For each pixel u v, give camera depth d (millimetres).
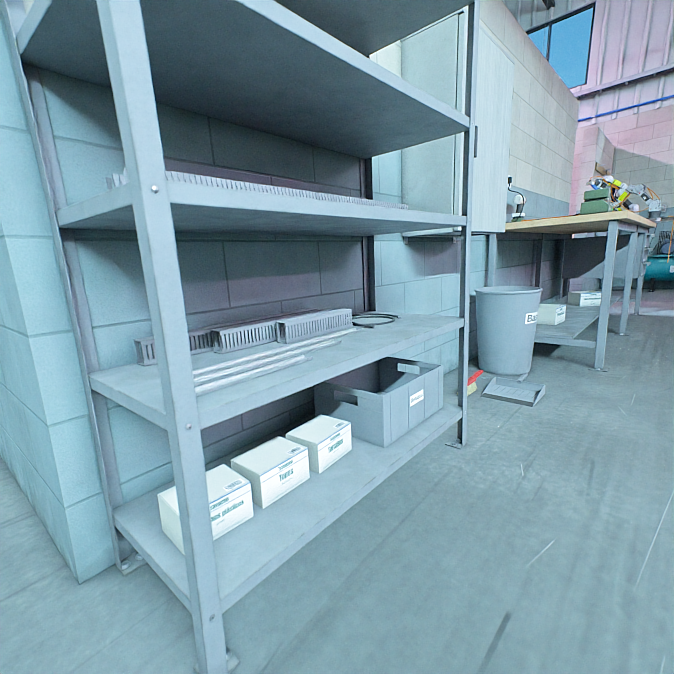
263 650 741
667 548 947
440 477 1263
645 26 5608
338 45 759
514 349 2219
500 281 2898
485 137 1740
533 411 1744
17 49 721
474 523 1046
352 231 1282
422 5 1185
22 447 1145
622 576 871
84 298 858
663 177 5753
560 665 696
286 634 768
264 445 1035
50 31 656
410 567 911
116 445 944
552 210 3785
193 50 718
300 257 1337
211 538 645
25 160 769
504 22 2432
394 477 1275
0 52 733
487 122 1739
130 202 547
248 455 986
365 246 1600
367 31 1298
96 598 880
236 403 659
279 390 730
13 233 765
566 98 3697
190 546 626
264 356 928
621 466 1290
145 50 499
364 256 1602
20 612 861
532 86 2952
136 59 492
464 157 1285
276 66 786
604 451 1385
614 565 900
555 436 1506
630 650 719
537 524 1035
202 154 1035
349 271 1547
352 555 954
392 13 1213
